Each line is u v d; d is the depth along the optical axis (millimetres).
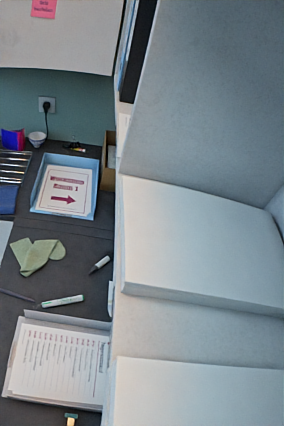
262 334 320
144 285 321
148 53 264
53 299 885
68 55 702
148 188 400
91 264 951
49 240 975
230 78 260
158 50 257
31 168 1190
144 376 269
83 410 732
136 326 322
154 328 322
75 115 1171
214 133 342
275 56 209
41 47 687
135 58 493
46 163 1204
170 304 337
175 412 252
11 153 1245
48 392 748
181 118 337
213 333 320
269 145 326
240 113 300
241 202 442
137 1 388
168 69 277
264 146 331
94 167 1182
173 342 314
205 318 329
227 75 258
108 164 1151
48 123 1233
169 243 350
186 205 388
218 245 354
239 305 324
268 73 233
